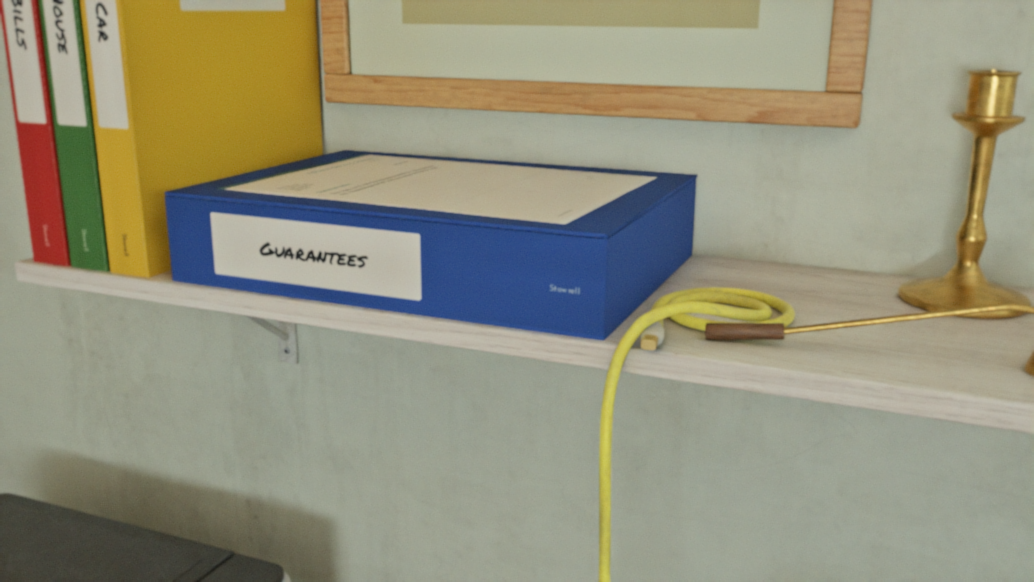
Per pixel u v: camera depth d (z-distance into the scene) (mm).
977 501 837
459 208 703
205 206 748
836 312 710
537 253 649
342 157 939
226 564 1009
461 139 940
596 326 646
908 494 859
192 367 1151
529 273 655
